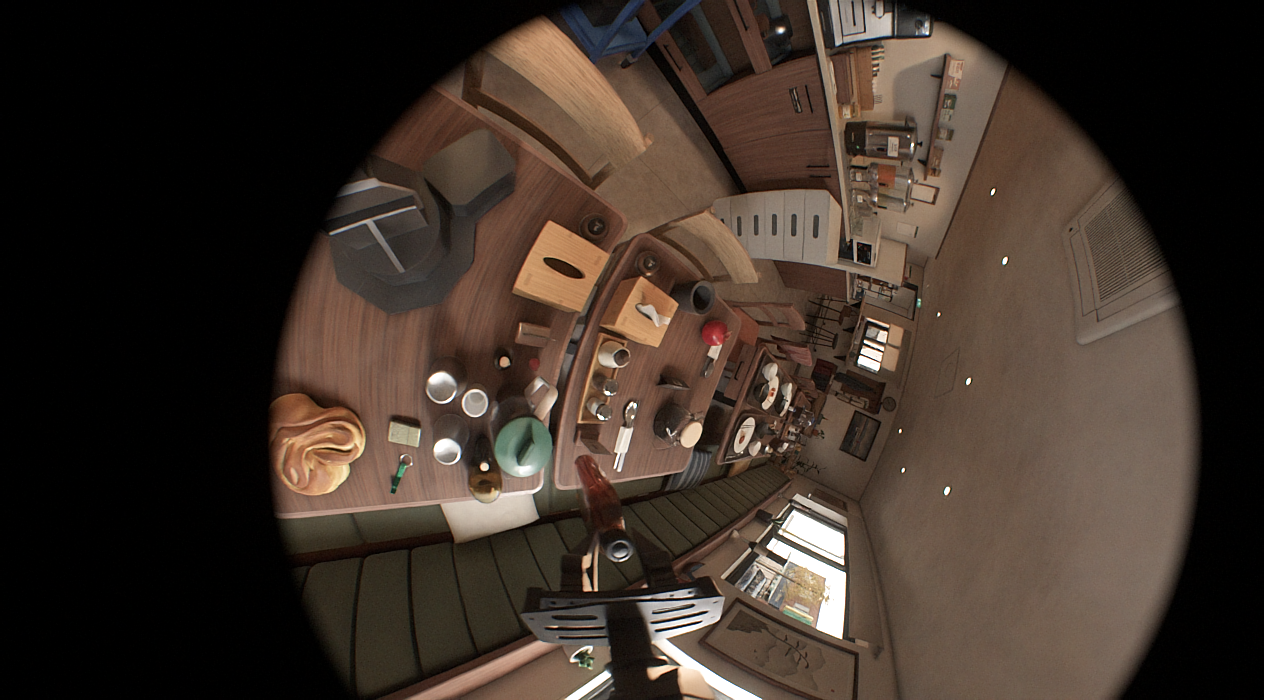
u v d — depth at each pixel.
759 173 0.826
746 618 0.784
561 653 0.319
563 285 0.233
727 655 0.552
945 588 0.593
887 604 0.997
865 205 0.925
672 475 1.316
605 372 0.465
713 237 0.505
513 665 0.182
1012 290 0.469
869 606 0.923
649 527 1.019
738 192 1.090
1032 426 0.389
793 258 1.097
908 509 1.534
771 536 1.898
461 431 0.184
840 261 1.582
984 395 0.825
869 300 5.948
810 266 1.837
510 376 0.267
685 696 0.057
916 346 2.998
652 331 0.449
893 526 1.682
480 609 0.215
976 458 0.796
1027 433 0.416
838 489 3.885
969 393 1.030
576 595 0.100
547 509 0.674
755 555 1.538
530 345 0.270
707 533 1.222
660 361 0.612
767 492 2.279
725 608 0.823
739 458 1.438
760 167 0.766
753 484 2.279
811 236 0.925
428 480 0.143
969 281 1.008
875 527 2.166
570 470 0.475
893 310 5.585
